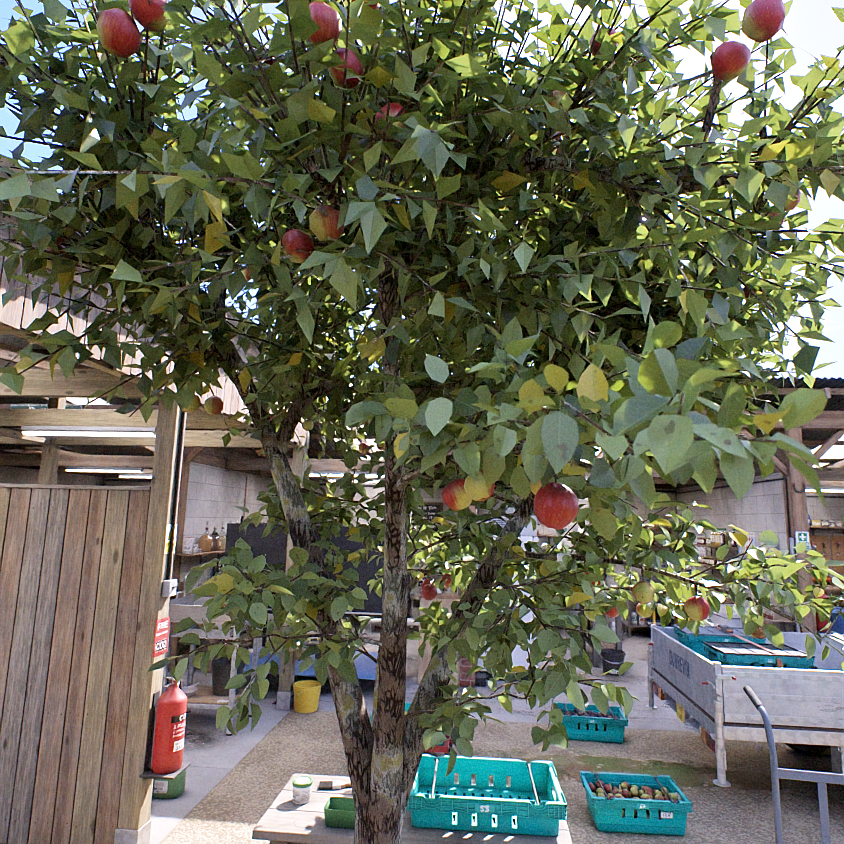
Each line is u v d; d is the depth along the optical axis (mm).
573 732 5209
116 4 1200
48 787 3315
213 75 782
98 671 3393
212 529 8338
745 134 971
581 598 1445
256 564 1587
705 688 4104
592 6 1251
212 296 1003
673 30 1079
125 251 1333
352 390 2374
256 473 9989
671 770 4601
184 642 1641
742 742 5244
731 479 597
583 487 1180
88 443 6459
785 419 556
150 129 1215
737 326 1021
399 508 1580
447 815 2229
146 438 6409
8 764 3354
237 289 1012
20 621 3481
